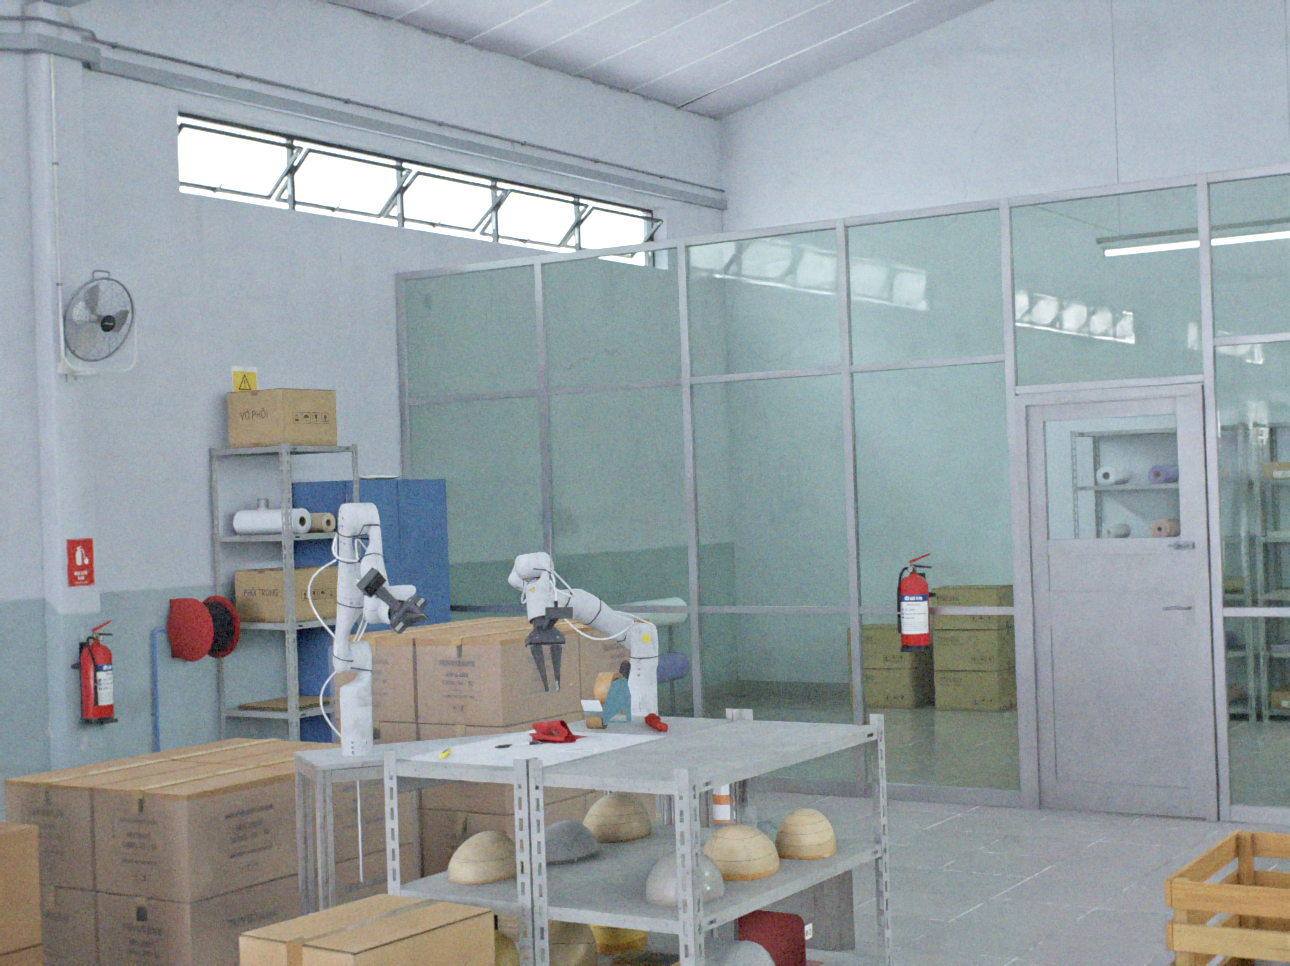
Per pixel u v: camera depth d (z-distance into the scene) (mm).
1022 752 9284
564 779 4222
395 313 11450
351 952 3815
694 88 14060
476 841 4593
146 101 9784
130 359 9634
